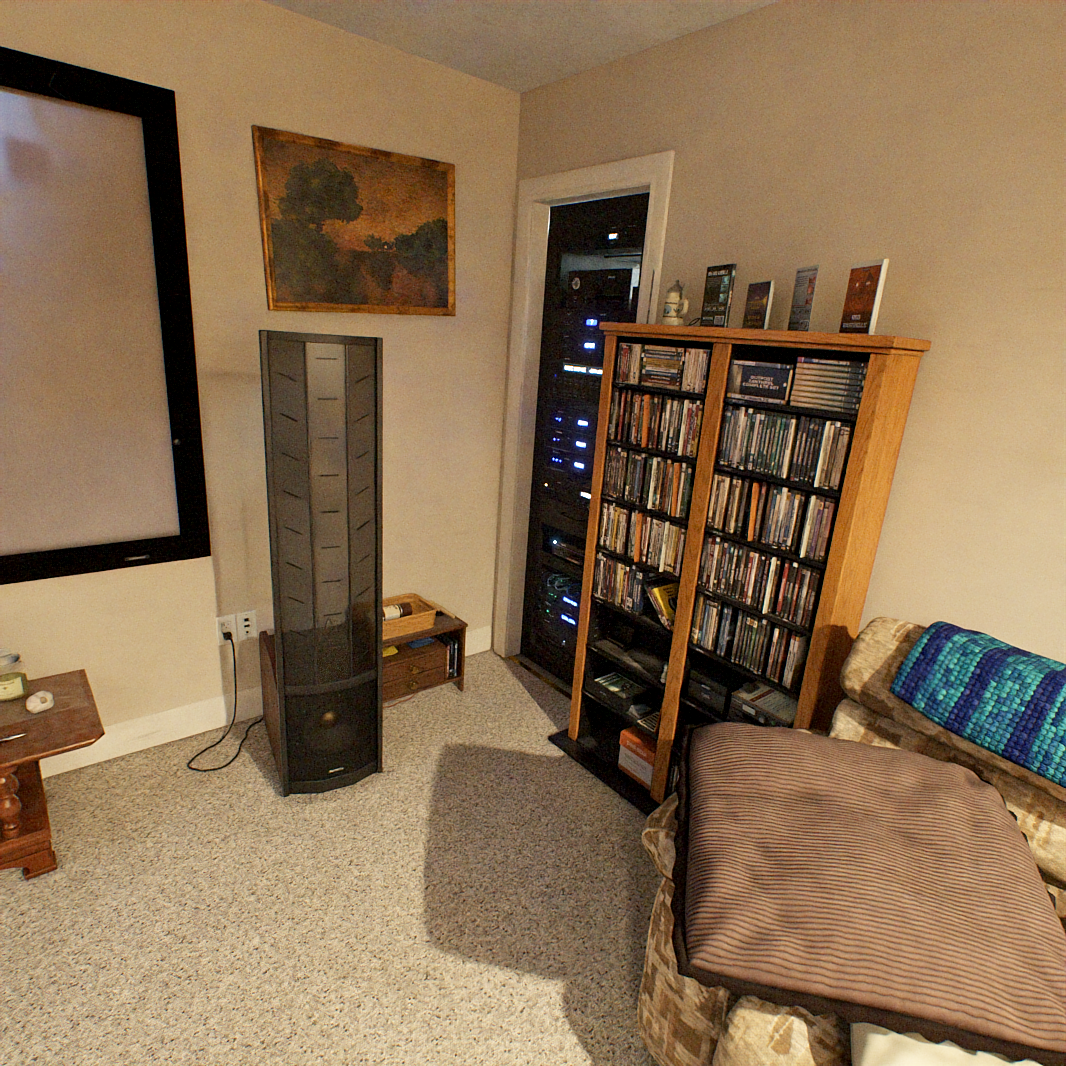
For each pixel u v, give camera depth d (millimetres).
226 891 1848
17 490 1981
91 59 1837
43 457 1999
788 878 1066
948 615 1697
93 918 1738
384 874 1945
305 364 1813
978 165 1521
